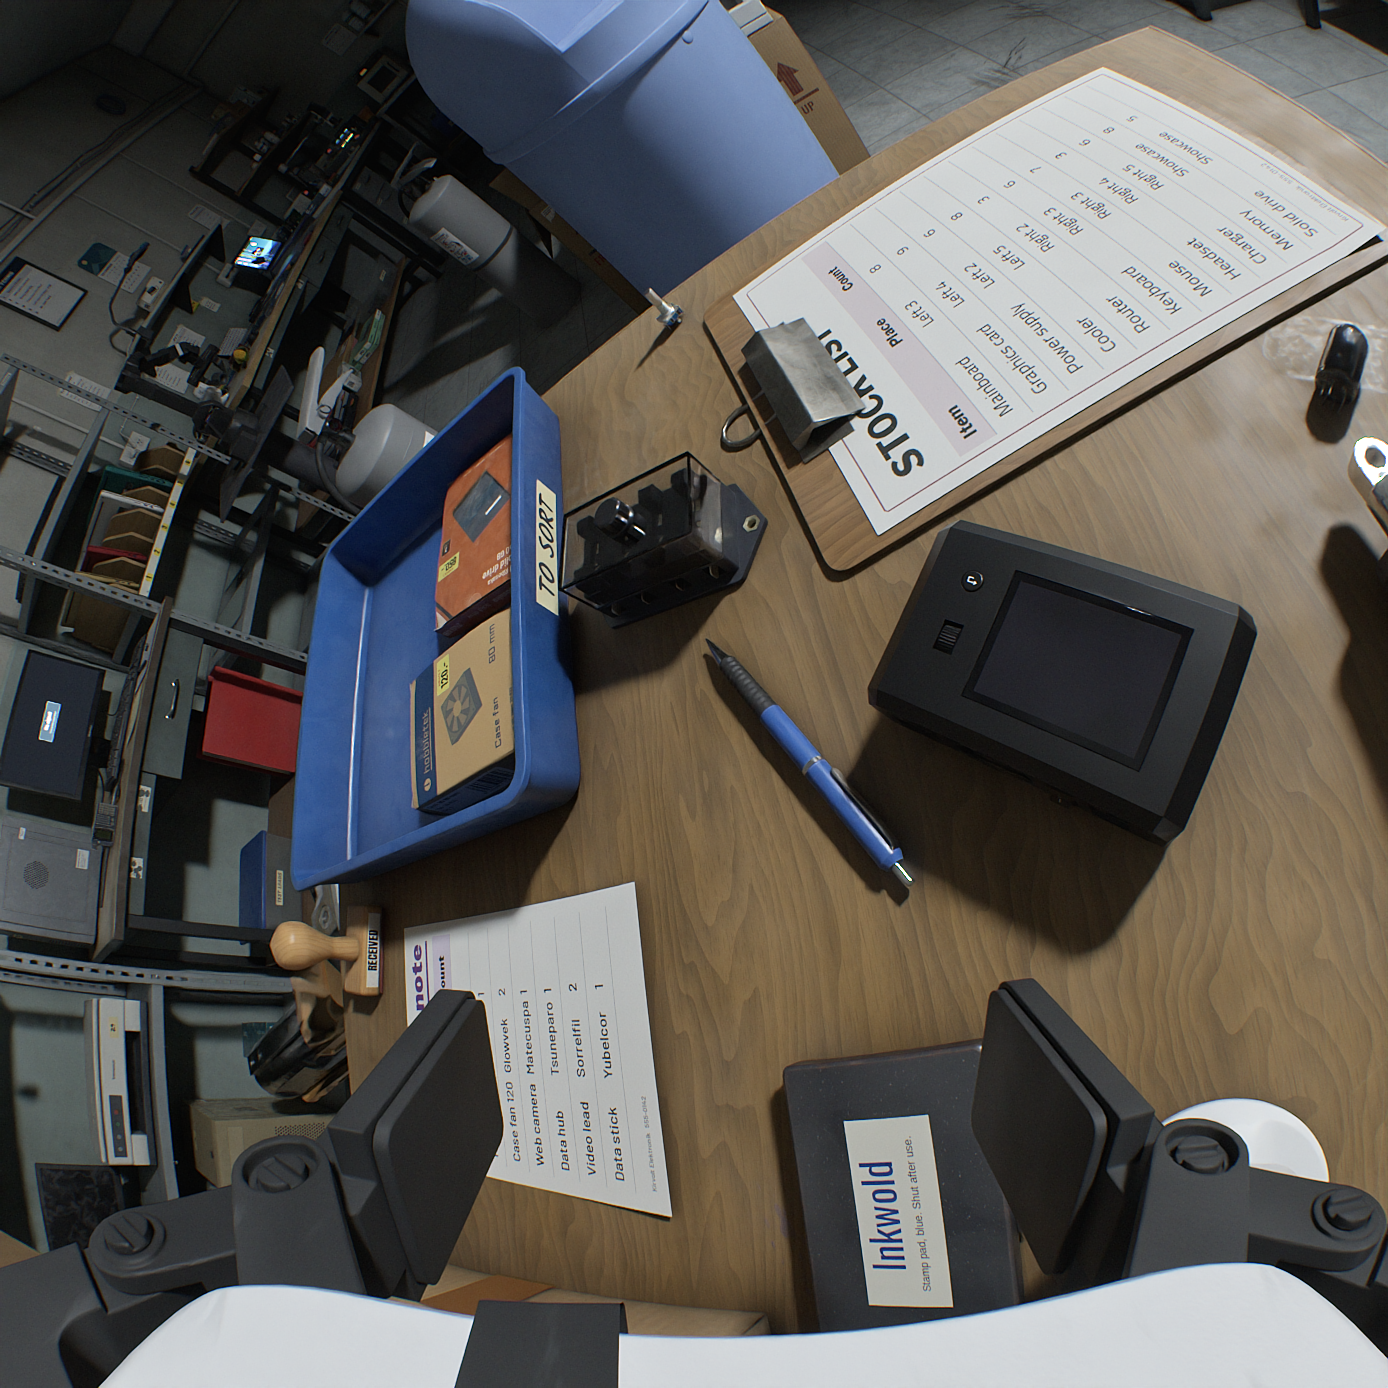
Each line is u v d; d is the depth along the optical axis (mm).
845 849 241
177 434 1764
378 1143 64
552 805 322
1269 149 174
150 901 1581
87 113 1796
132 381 1297
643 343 404
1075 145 240
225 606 2051
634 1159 252
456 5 545
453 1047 87
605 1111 269
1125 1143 59
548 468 394
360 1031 405
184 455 1794
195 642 1509
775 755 269
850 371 291
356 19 2572
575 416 426
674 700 309
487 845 364
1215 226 192
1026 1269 158
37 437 1598
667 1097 256
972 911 208
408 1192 66
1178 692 154
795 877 250
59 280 1706
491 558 399
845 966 229
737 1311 205
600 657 346
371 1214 60
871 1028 216
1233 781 167
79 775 1393
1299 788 153
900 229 295
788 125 830
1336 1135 116
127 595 1491
